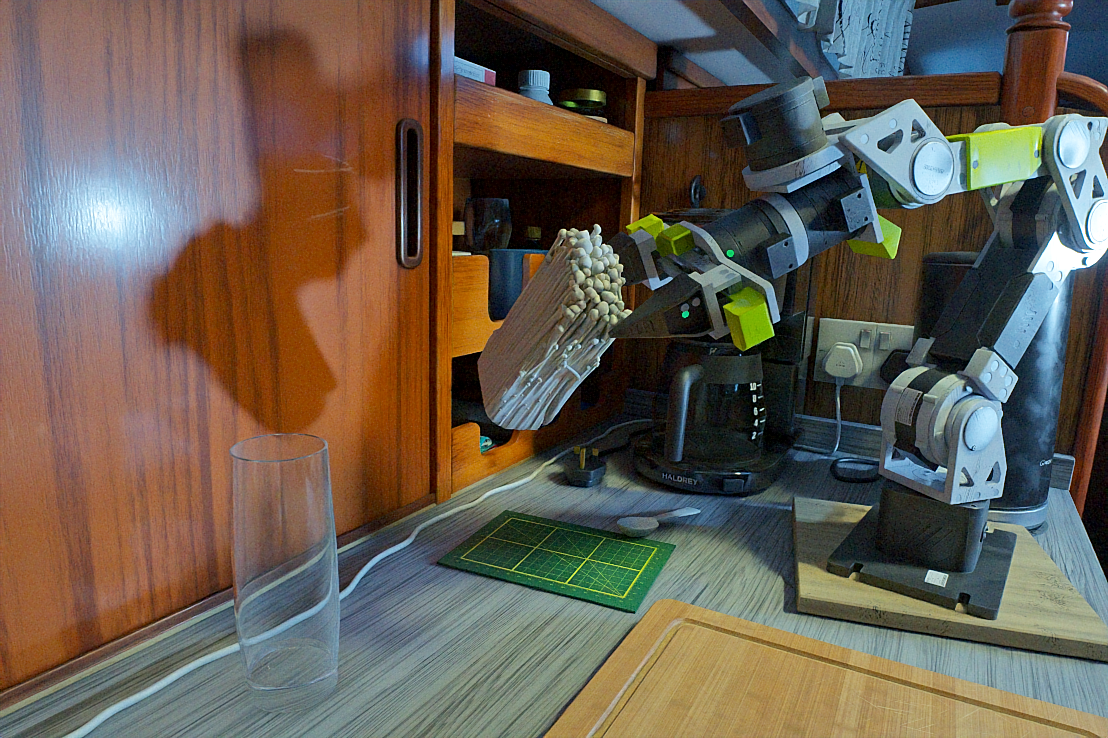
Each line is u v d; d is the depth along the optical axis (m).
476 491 0.785
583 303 0.438
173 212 0.458
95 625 0.446
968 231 0.869
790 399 0.899
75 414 0.420
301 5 0.521
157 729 0.396
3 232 0.374
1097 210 0.547
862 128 0.456
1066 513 0.766
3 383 0.384
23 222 0.382
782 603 0.563
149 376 0.458
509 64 1.137
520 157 0.811
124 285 0.436
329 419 0.601
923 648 0.503
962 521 0.559
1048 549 0.672
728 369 0.785
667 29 0.967
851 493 0.813
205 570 0.513
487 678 0.458
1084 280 0.815
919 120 0.470
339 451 0.616
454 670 0.465
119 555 0.455
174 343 0.470
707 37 0.998
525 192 1.160
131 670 0.448
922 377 0.578
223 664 0.460
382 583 0.575
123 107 0.420
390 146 0.622
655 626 0.485
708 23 0.931
